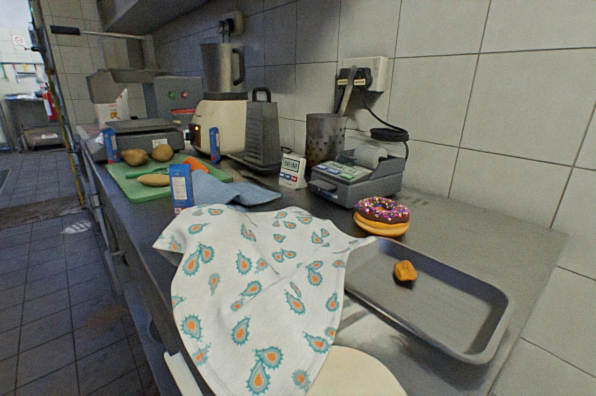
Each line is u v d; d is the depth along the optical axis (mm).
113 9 1920
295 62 1010
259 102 833
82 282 1674
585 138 484
